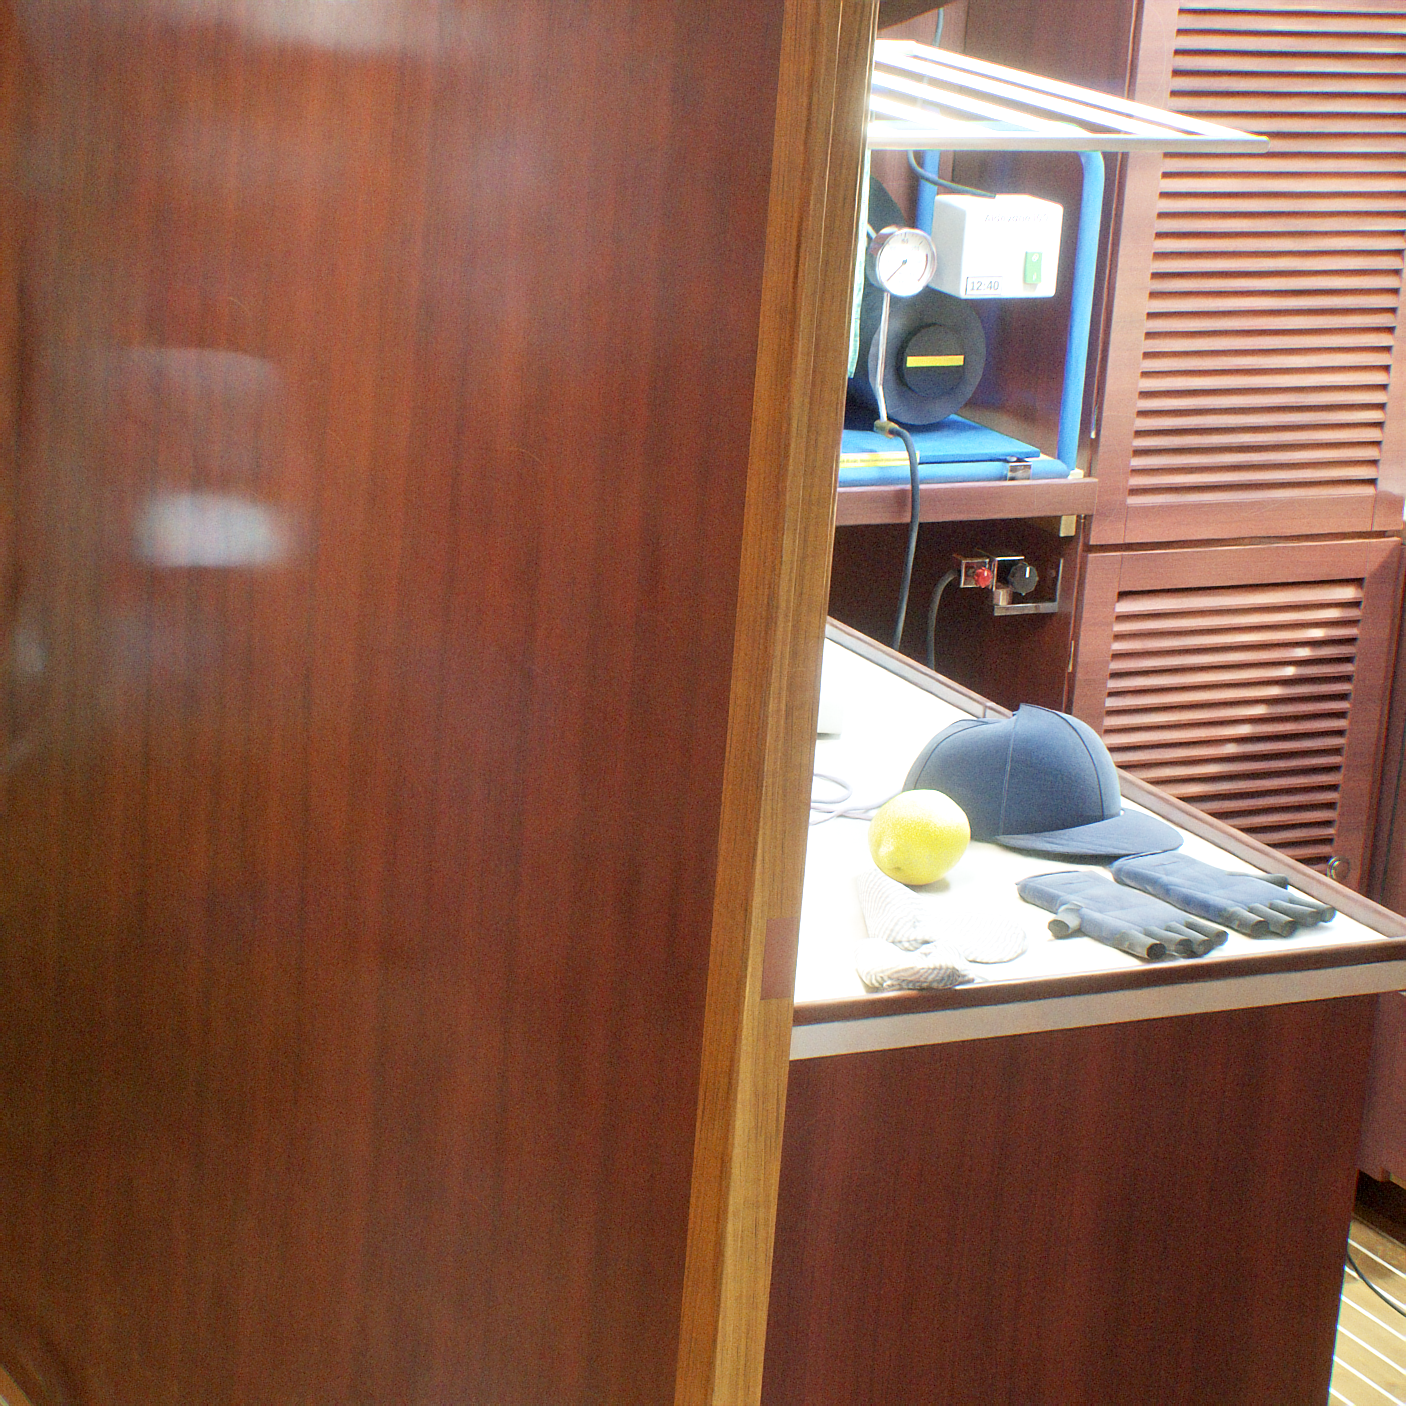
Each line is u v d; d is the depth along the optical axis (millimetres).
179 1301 3841
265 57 3465
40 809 4116
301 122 3404
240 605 3594
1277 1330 3180
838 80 2625
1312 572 4675
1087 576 4531
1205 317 4518
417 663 3260
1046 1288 3061
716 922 2807
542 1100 3101
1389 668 4786
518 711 3097
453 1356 3279
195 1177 3782
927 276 4324
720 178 2760
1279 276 4550
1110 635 4567
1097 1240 3071
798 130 2638
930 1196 2987
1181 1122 3078
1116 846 3308
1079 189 4488
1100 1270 3081
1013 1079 2993
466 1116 3228
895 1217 2977
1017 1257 3040
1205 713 4664
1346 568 4697
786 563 2694
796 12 2631
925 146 2792
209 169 3596
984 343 4499
